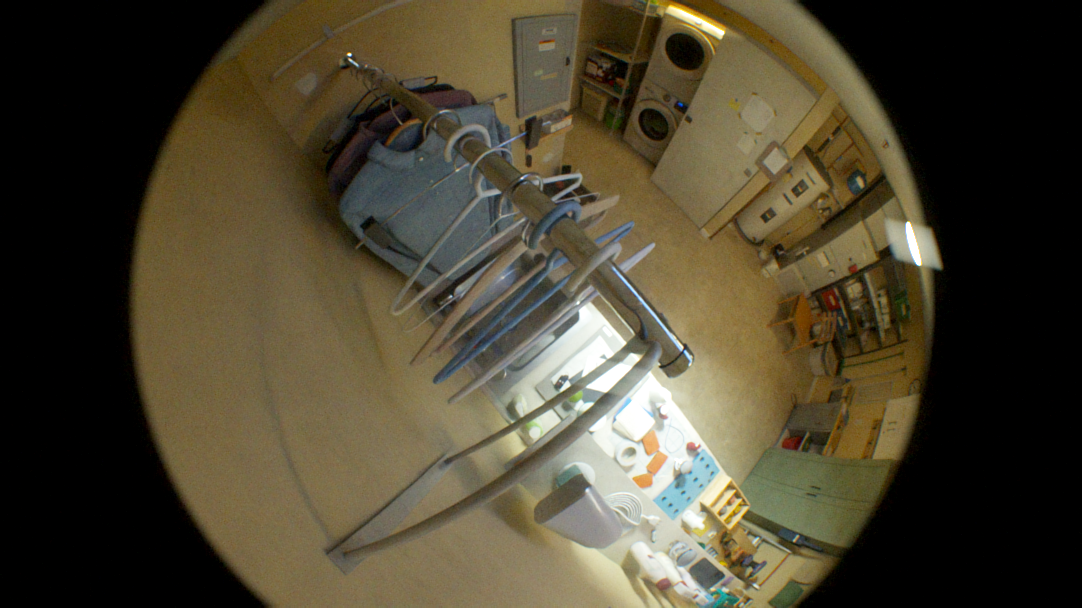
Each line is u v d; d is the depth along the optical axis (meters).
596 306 2.116
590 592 0.245
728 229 2.366
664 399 0.927
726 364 1.969
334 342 0.301
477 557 0.199
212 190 0.099
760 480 1.362
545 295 0.396
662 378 1.954
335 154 0.442
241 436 0.074
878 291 0.751
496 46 0.682
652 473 0.949
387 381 0.383
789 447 1.425
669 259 2.240
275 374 0.154
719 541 0.781
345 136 0.428
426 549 0.158
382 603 0.060
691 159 1.843
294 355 0.199
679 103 1.671
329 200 0.634
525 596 0.169
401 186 0.545
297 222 0.352
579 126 2.727
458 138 0.204
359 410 0.258
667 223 2.349
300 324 0.240
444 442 0.404
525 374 1.094
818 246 1.408
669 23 0.964
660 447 0.985
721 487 0.844
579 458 0.552
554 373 1.087
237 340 0.118
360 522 0.127
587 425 0.112
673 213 2.386
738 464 1.677
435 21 0.439
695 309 2.112
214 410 0.058
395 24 0.366
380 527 0.138
